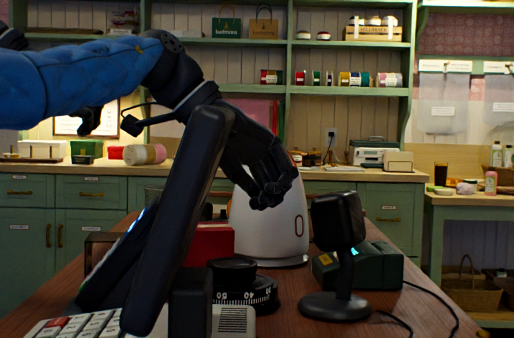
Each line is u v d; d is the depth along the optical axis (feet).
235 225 3.988
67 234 10.772
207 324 1.942
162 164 11.258
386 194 10.710
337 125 12.589
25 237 10.777
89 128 3.182
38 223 10.756
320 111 12.565
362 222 3.084
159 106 11.933
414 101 12.586
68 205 10.709
